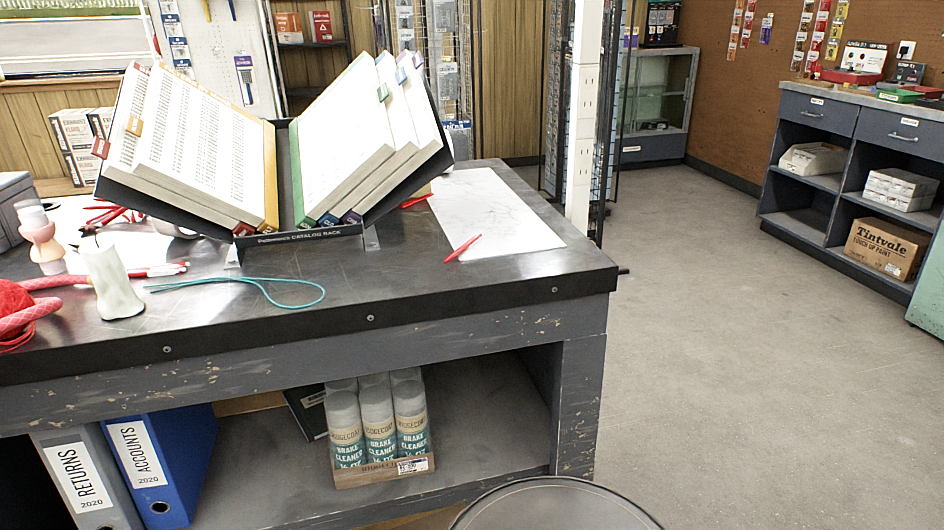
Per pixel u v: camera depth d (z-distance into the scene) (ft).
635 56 14.290
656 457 6.240
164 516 3.496
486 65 14.815
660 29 14.951
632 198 13.786
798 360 7.794
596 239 9.751
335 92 3.534
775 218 11.519
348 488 3.825
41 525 3.684
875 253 9.381
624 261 10.662
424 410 3.749
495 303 3.035
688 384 7.366
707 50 14.632
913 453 6.231
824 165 10.603
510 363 5.064
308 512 3.654
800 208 11.955
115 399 2.714
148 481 3.350
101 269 2.590
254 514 3.647
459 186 4.403
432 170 3.180
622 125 11.492
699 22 14.785
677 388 7.297
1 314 2.440
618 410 6.938
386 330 2.950
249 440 4.248
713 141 14.907
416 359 3.084
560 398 3.517
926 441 6.390
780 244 11.242
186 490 3.576
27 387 2.572
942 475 5.948
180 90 3.226
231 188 3.084
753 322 8.682
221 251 3.402
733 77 13.838
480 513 2.695
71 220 3.907
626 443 6.437
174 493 3.428
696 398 7.115
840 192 9.702
